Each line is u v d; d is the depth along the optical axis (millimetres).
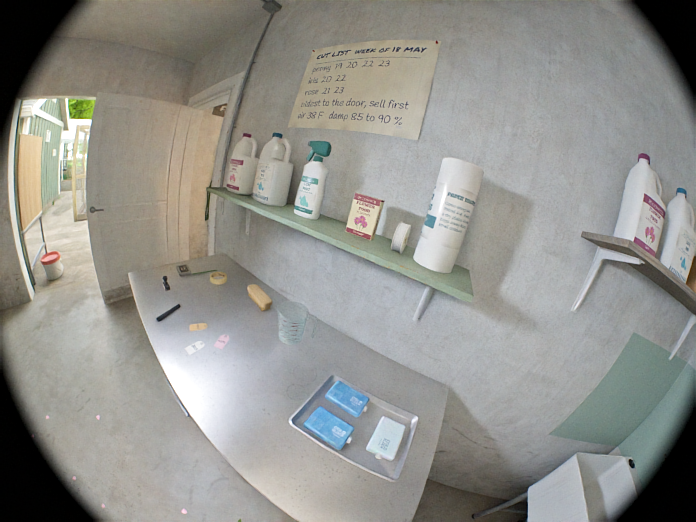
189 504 338
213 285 901
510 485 550
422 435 467
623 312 328
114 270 1212
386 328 789
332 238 550
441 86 541
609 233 353
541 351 510
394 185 687
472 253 603
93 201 875
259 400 472
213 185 1236
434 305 687
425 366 734
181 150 1544
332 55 689
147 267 1577
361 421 494
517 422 556
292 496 249
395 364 761
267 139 936
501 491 576
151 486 298
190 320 642
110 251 1143
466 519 490
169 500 293
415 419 510
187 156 1659
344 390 565
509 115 463
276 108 881
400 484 315
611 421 288
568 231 436
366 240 615
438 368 709
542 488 303
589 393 388
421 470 355
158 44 848
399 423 482
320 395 553
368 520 219
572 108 342
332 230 626
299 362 660
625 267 324
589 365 402
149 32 623
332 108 737
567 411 437
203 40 1023
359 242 574
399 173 672
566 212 432
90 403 413
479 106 502
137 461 367
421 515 567
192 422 801
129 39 568
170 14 536
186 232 1969
